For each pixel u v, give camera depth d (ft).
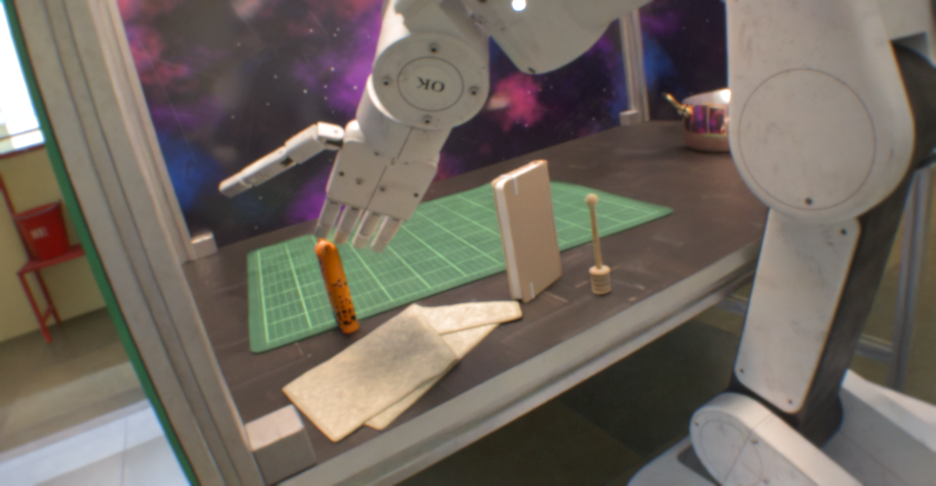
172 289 1.045
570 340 1.623
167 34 3.090
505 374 1.518
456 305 1.912
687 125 3.553
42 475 5.062
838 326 1.738
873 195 1.321
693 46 4.377
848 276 1.632
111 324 9.049
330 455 1.304
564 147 4.540
